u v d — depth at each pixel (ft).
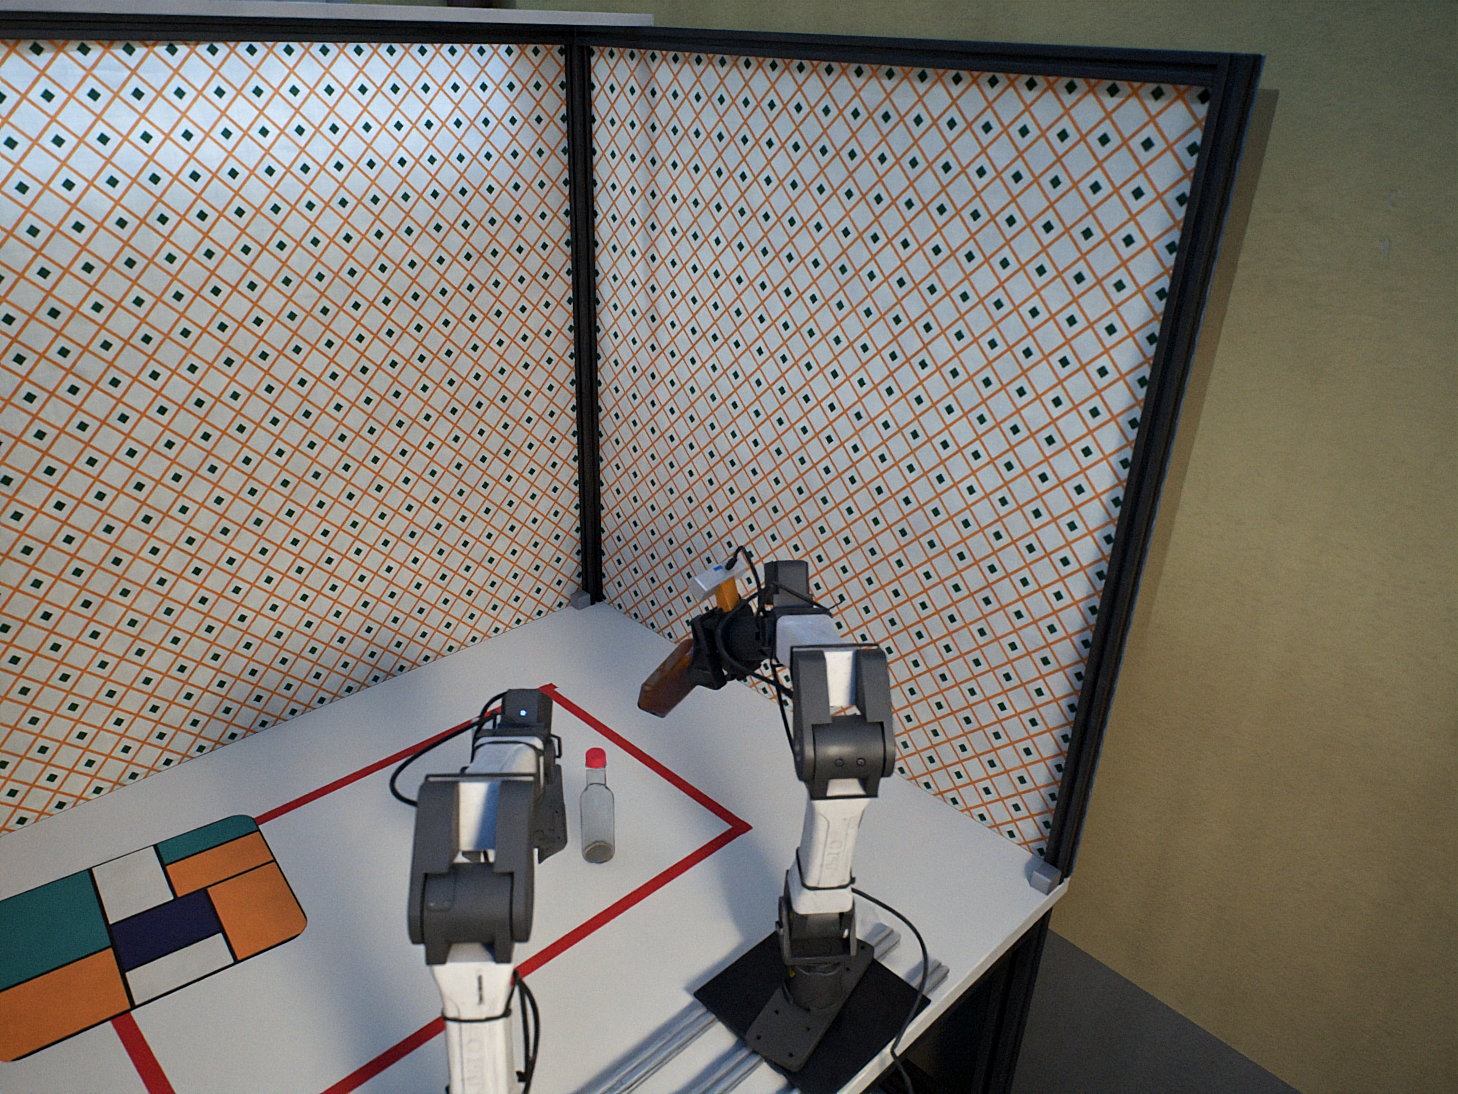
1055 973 5.297
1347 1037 4.241
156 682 5.078
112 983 4.101
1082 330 3.981
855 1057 3.821
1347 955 4.141
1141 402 3.900
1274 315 3.662
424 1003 4.075
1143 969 4.888
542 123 5.505
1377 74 3.247
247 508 5.099
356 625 5.757
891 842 4.955
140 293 4.451
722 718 5.790
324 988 4.123
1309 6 3.325
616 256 5.783
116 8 3.566
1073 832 4.610
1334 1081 4.339
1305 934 4.245
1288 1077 4.492
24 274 4.139
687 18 5.255
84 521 4.603
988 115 3.996
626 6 5.544
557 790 4.156
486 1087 2.850
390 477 5.591
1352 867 4.024
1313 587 3.830
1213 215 3.440
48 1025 3.925
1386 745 3.803
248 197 4.620
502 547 6.283
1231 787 4.297
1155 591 4.293
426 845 2.743
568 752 5.483
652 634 6.552
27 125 3.984
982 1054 5.304
